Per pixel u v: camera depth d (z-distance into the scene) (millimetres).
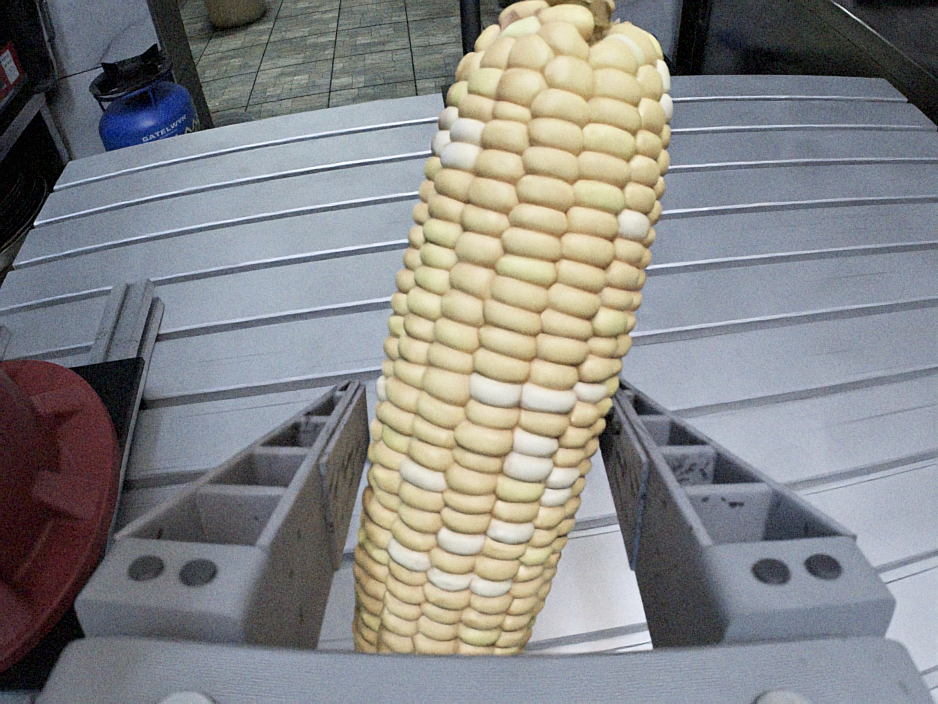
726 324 417
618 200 108
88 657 55
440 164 118
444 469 118
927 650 270
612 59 105
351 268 467
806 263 451
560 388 114
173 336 443
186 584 70
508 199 107
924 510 319
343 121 609
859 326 409
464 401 115
